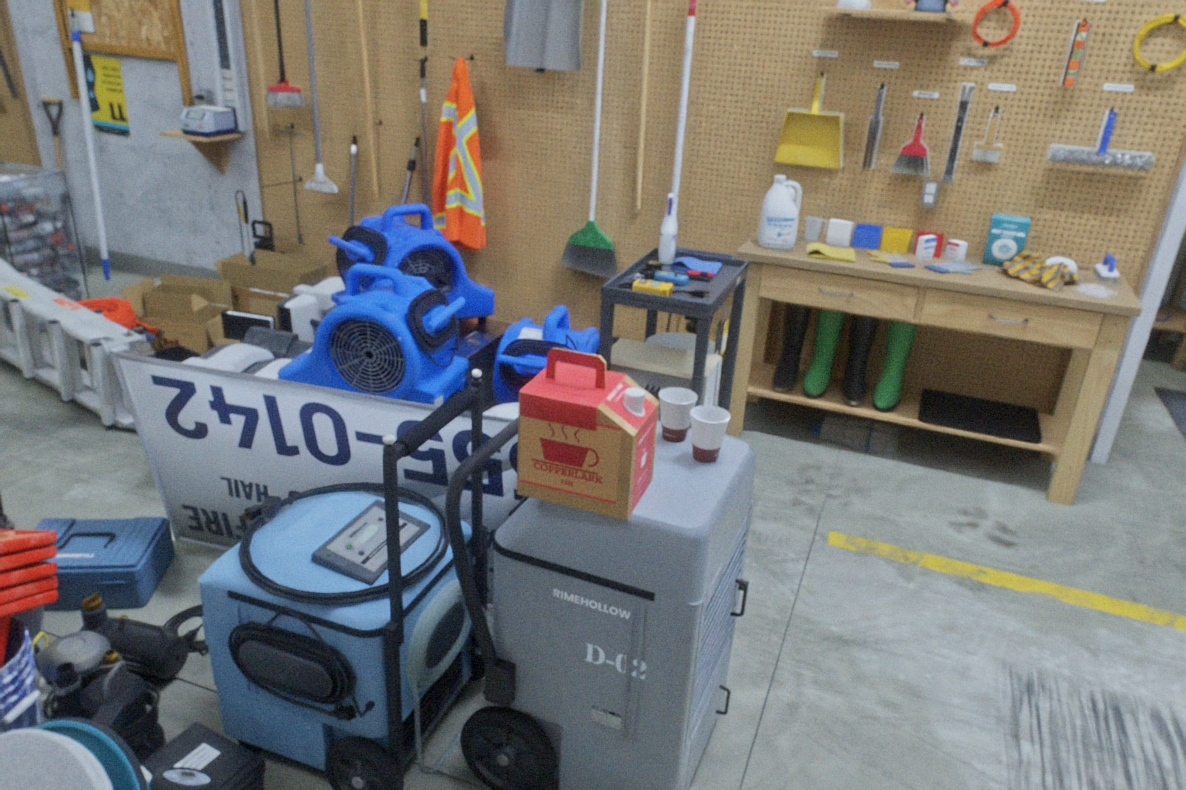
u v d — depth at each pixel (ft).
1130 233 11.956
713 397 11.150
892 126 12.489
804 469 12.557
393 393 9.893
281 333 11.930
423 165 15.133
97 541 9.299
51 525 9.435
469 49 14.265
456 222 14.578
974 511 11.764
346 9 14.767
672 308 10.131
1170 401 15.505
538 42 13.368
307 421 8.599
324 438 8.664
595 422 5.611
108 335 12.206
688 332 13.857
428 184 15.429
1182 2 10.879
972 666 8.982
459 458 8.332
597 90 13.569
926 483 12.385
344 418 8.447
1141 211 11.898
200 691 8.102
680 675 6.158
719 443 6.540
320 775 7.325
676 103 13.421
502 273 15.560
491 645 6.687
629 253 14.579
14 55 17.614
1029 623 9.670
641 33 13.228
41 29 17.263
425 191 15.304
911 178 12.649
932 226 12.785
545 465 5.875
